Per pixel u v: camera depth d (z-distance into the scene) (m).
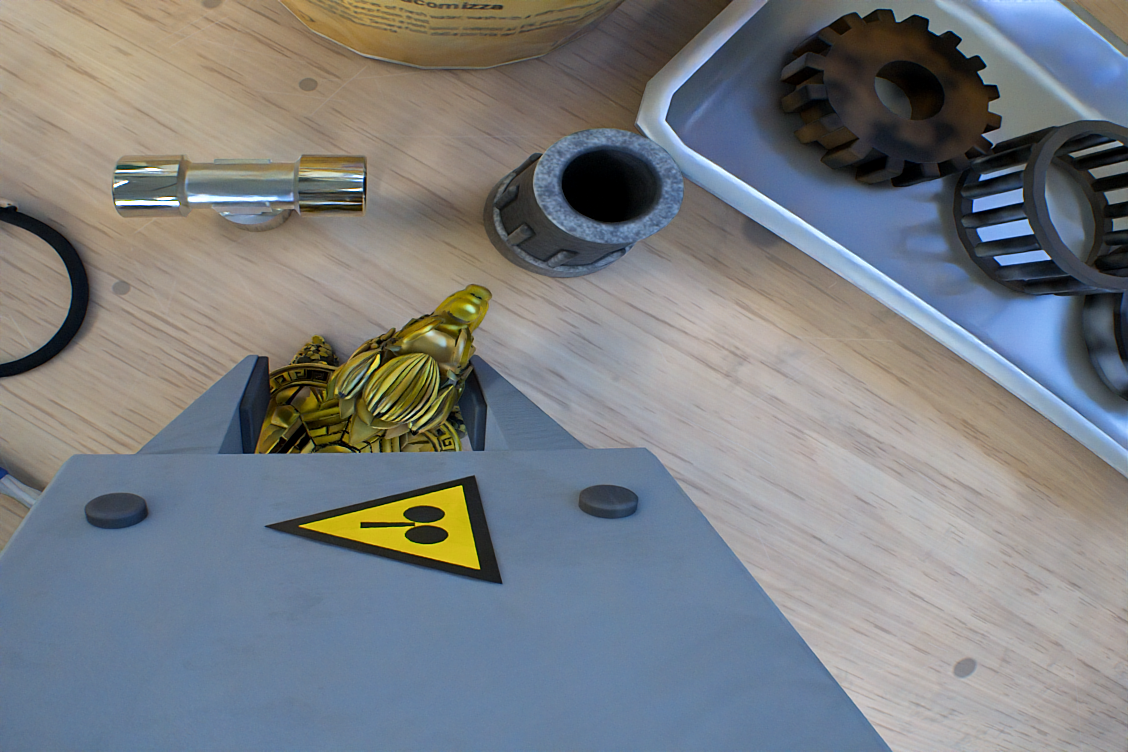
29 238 0.189
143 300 0.195
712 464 0.225
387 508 0.086
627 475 0.098
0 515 0.188
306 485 0.090
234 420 0.140
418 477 0.094
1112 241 0.240
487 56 0.195
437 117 0.209
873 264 0.233
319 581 0.072
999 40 0.240
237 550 0.076
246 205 0.172
